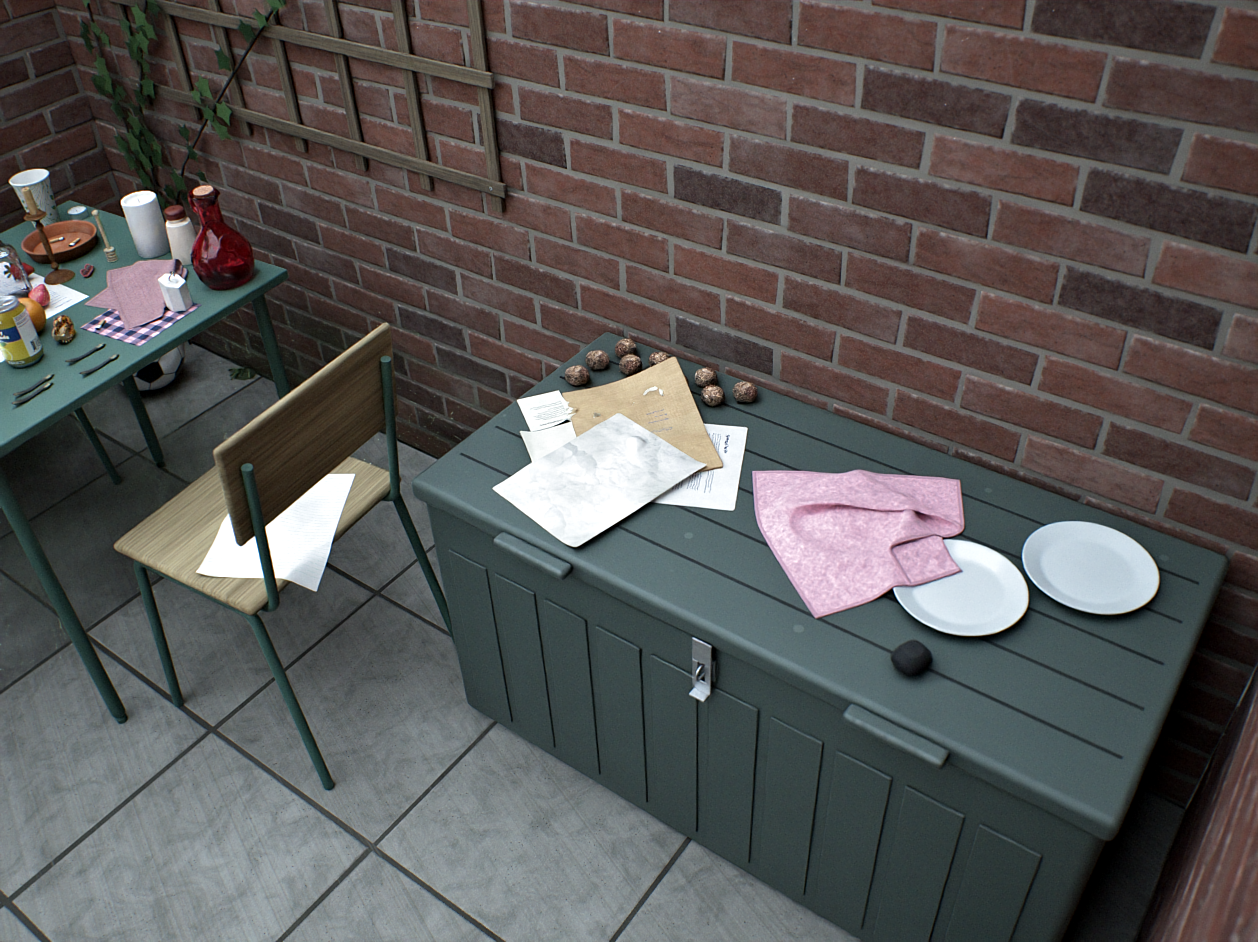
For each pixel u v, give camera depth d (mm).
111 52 2716
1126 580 1555
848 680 1446
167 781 2082
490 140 2067
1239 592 1654
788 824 1697
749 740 1634
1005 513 1686
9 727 2195
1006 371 1691
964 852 1478
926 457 1798
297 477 1754
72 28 2762
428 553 2549
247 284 2102
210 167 2727
